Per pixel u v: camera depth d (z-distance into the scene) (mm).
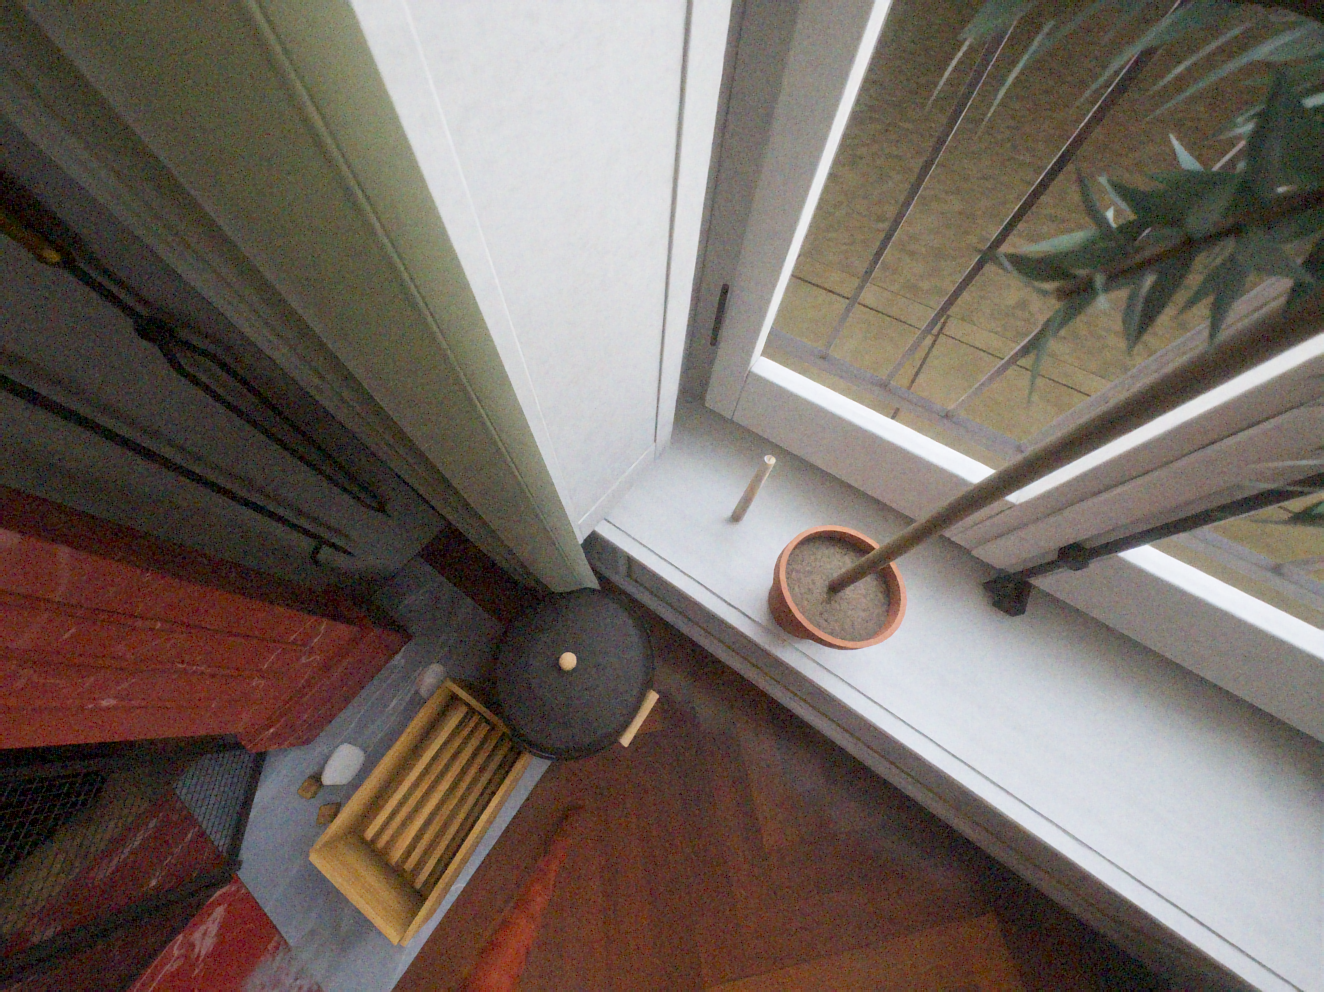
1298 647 456
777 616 591
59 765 486
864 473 648
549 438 399
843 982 650
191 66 113
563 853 529
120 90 116
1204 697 586
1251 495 365
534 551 488
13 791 728
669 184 332
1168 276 118
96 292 354
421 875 663
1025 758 543
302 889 682
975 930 683
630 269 354
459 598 917
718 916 682
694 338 709
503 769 747
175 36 108
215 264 205
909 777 739
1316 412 309
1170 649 555
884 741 674
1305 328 152
